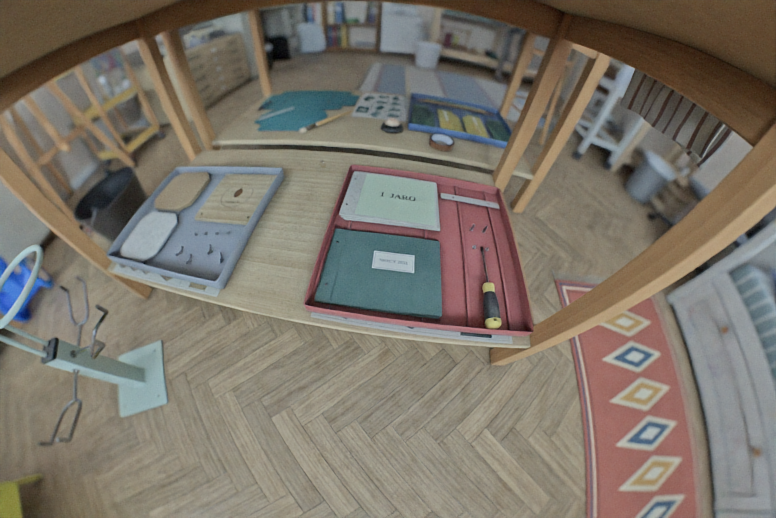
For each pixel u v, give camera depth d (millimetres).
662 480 331
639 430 446
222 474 397
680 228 158
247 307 451
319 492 407
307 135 840
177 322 600
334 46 2781
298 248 540
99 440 352
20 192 199
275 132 855
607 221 1012
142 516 276
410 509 394
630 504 318
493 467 447
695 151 173
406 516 384
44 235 651
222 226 561
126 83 858
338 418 511
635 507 308
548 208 1004
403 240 550
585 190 1154
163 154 1139
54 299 551
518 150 622
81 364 293
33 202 233
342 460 455
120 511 262
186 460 396
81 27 153
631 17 140
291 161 736
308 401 528
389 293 473
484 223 618
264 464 428
